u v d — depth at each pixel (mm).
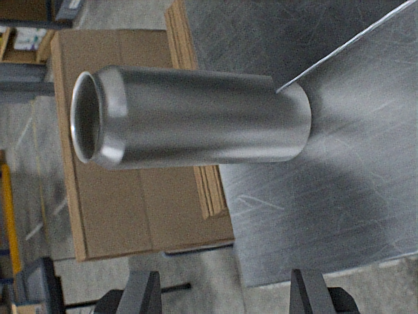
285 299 1585
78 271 3537
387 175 305
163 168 1222
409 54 287
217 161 332
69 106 1182
